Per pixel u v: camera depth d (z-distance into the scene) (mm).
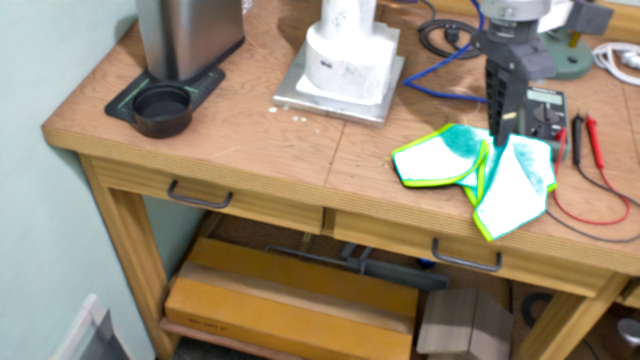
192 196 911
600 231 735
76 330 1040
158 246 1385
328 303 1338
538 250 750
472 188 769
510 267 834
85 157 938
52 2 809
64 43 855
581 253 733
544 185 753
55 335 1006
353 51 838
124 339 1303
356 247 1562
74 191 968
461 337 1164
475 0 762
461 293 1249
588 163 824
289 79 910
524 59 610
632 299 816
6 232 816
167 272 1482
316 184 774
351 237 881
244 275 1386
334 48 839
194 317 1321
